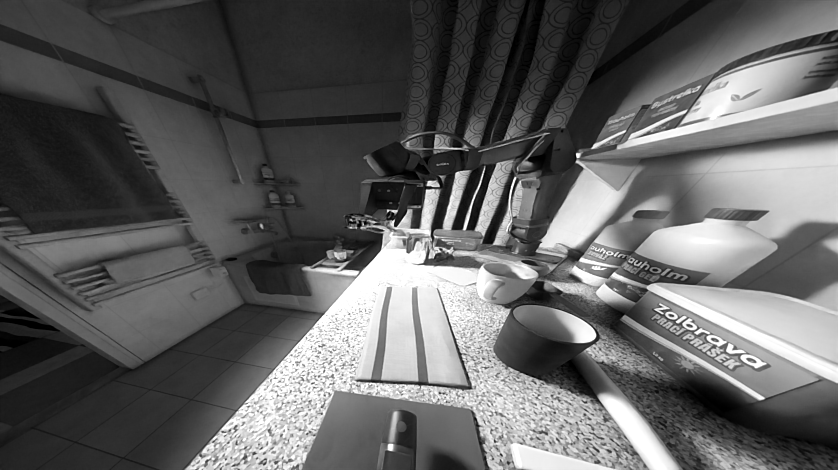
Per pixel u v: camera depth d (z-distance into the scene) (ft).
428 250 1.796
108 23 2.309
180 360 3.254
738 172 1.093
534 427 0.599
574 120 2.608
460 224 2.869
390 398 0.672
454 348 0.882
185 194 3.328
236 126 3.934
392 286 1.454
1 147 1.698
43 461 2.049
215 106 3.520
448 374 0.755
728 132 0.871
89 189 2.184
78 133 2.049
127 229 2.759
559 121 1.950
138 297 2.992
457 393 0.697
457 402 0.668
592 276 1.467
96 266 2.363
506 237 2.751
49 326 3.989
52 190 1.969
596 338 0.625
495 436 0.577
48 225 1.995
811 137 0.894
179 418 2.441
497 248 2.220
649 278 1.036
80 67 2.198
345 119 3.981
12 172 1.772
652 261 1.035
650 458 0.504
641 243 1.223
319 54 3.498
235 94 3.810
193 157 3.344
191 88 3.158
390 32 3.183
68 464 2.029
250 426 0.595
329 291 4.006
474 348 0.895
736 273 0.853
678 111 1.148
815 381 0.486
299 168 4.754
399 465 0.430
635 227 1.246
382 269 1.757
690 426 0.606
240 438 0.566
